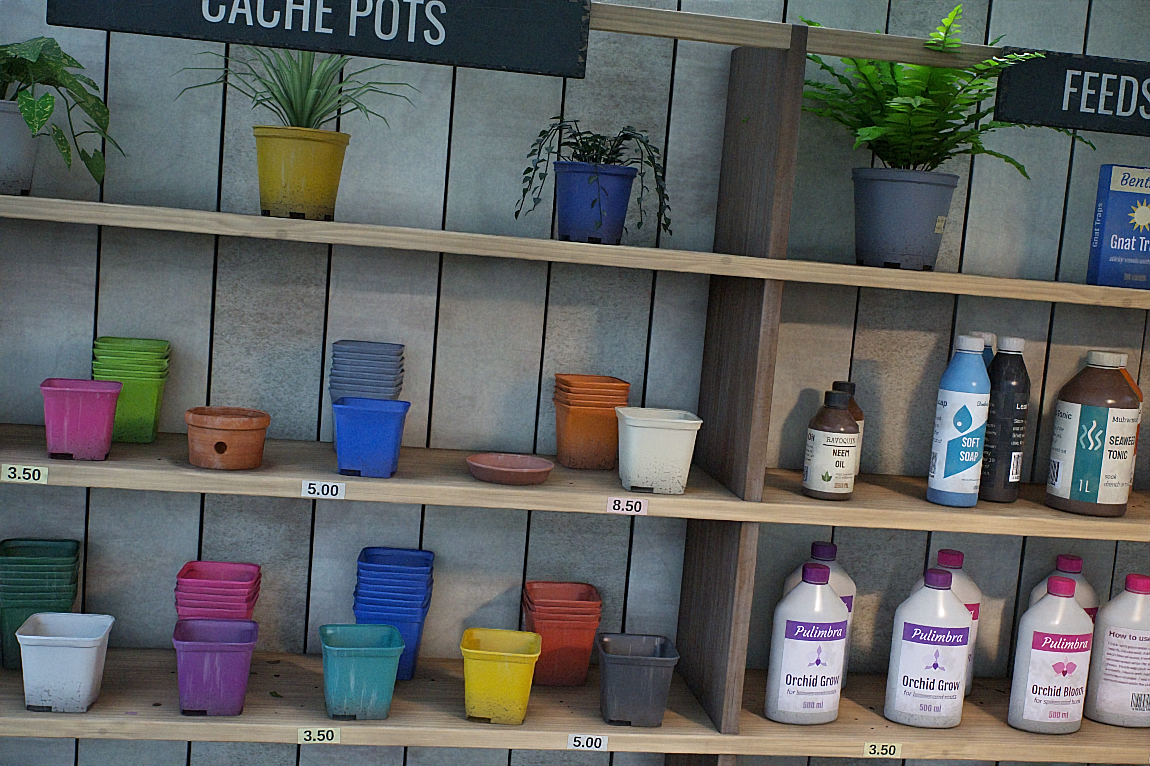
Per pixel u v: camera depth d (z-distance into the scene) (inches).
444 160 74.20
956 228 79.02
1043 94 66.85
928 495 71.82
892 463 80.22
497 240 64.00
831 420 69.44
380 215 74.06
